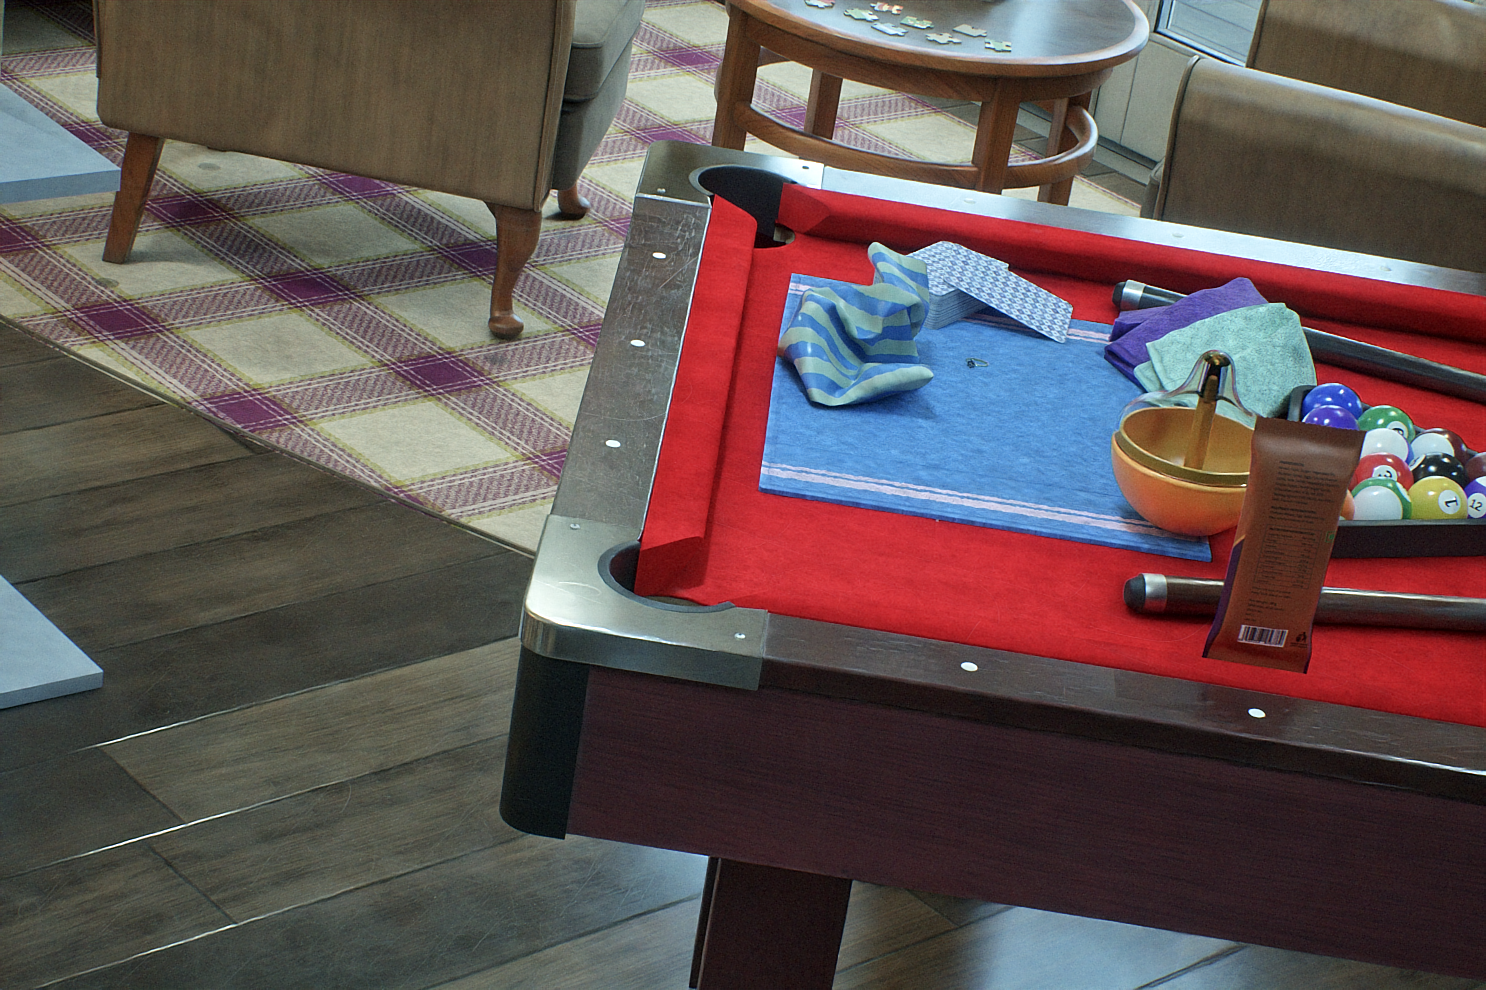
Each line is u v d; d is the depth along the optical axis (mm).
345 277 4772
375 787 3516
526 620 2196
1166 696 2219
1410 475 2623
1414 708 2256
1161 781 2209
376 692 3701
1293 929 2250
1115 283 3025
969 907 3474
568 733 2219
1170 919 2252
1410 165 4101
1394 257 4184
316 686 3694
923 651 2226
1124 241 3024
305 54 4490
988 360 2805
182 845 3358
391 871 3372
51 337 4429
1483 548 2596
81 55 5473
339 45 4477
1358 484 2587
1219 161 4185
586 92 4570
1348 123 4113
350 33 4467
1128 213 5531
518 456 4307
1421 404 2873
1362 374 2917
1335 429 2270
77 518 3977
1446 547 2584
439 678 3752
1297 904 2241
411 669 3761
